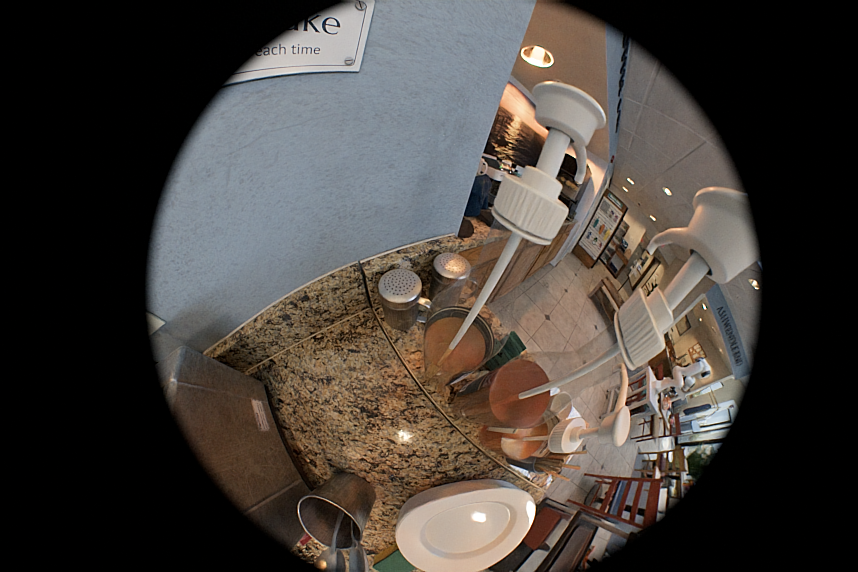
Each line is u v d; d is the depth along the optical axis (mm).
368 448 143
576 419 90
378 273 269
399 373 257
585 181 1205
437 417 220
